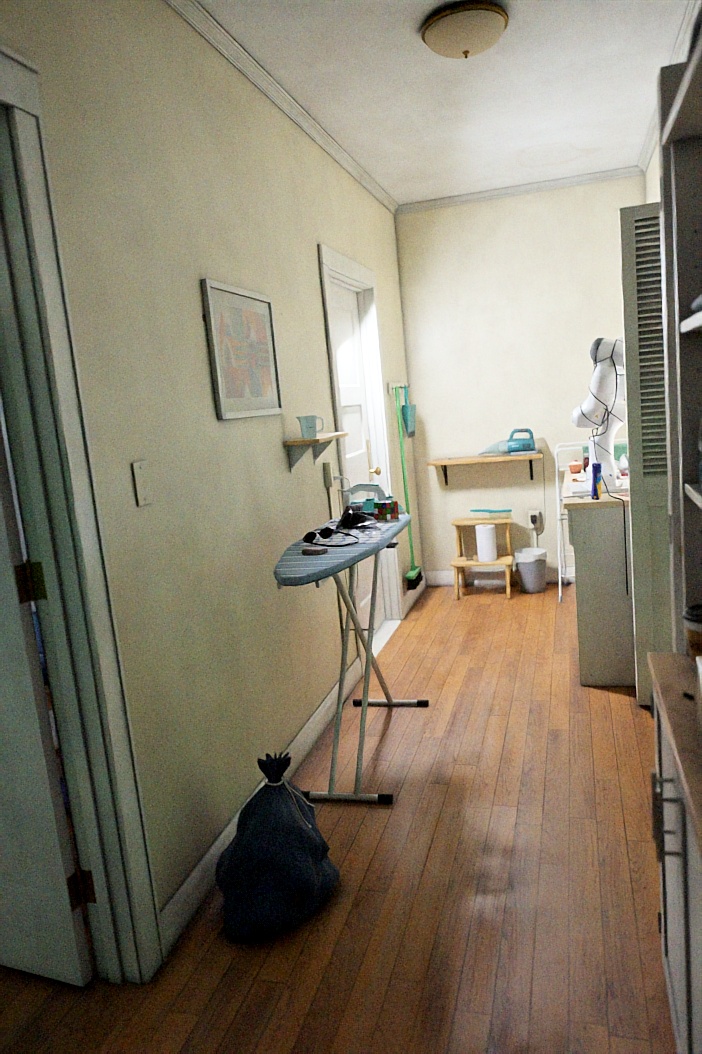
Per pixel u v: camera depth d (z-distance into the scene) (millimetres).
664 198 1638
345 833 2503
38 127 1663
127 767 1876
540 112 3643
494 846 2354
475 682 3684
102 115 1935
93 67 1908
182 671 2193
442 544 5539
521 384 5193
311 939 2022
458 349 5263
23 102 1620
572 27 2795
